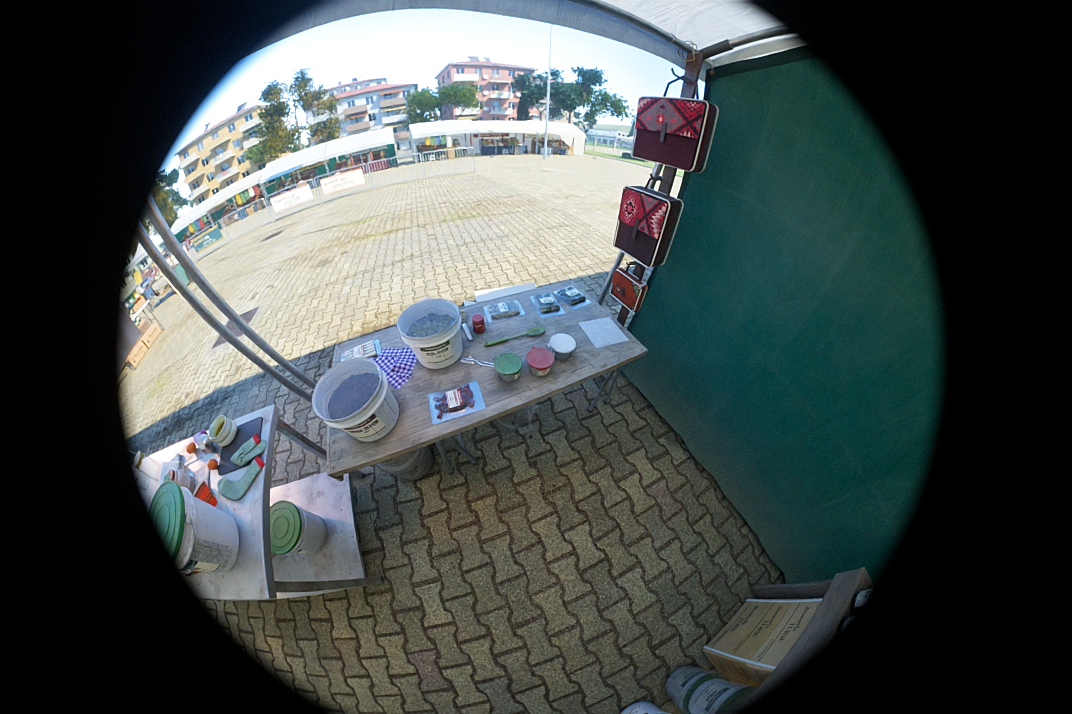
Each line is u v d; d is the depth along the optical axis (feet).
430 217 14.894
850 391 1.721
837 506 1.841
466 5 0.930
